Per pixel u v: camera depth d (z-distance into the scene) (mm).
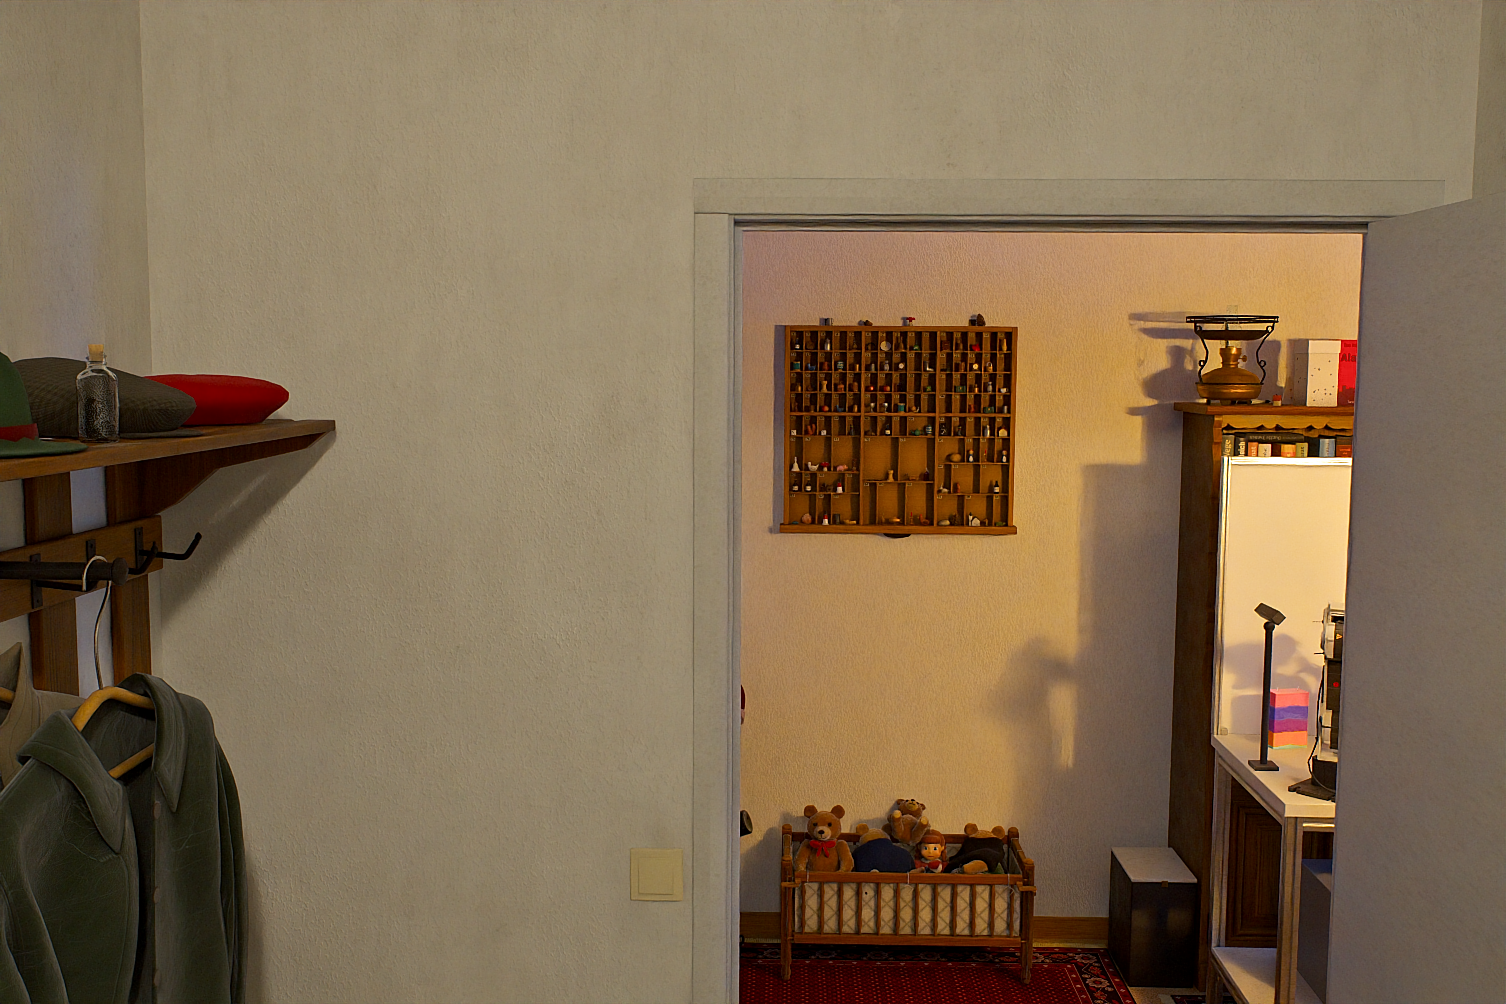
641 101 2087
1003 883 4206
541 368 2130
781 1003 4120
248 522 2164
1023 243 4403
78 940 1375
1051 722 4548
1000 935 4253
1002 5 2061
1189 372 4428
